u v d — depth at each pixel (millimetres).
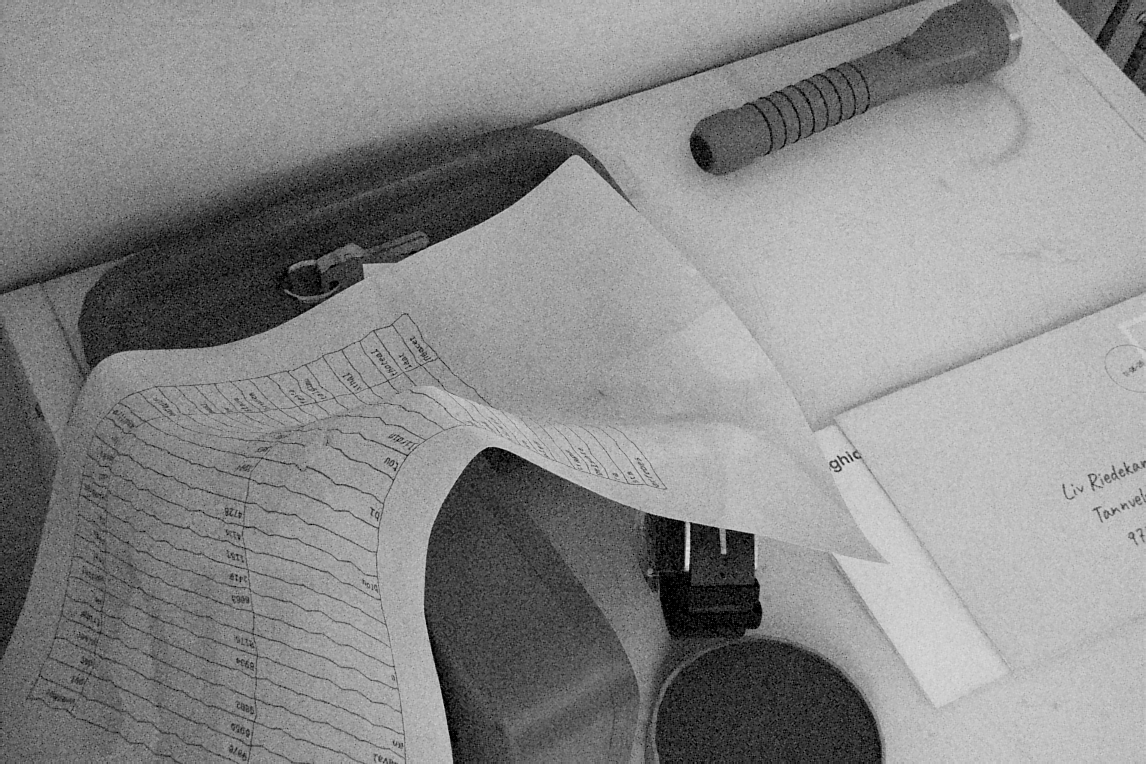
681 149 712
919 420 639
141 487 550
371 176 658
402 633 469
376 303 639
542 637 451
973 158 726
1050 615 597
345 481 473
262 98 628
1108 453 640
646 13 698
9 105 573
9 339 634
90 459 583
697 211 694
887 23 769
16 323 628
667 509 512
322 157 670
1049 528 618
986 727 575
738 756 545
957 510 618
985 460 632
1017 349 664
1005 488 626
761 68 745
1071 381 658
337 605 491
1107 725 580
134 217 644
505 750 452
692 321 632
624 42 706
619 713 462
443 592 457
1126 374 662
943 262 691
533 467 615
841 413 643
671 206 694
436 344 637
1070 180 724
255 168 656
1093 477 633
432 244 666
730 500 537
